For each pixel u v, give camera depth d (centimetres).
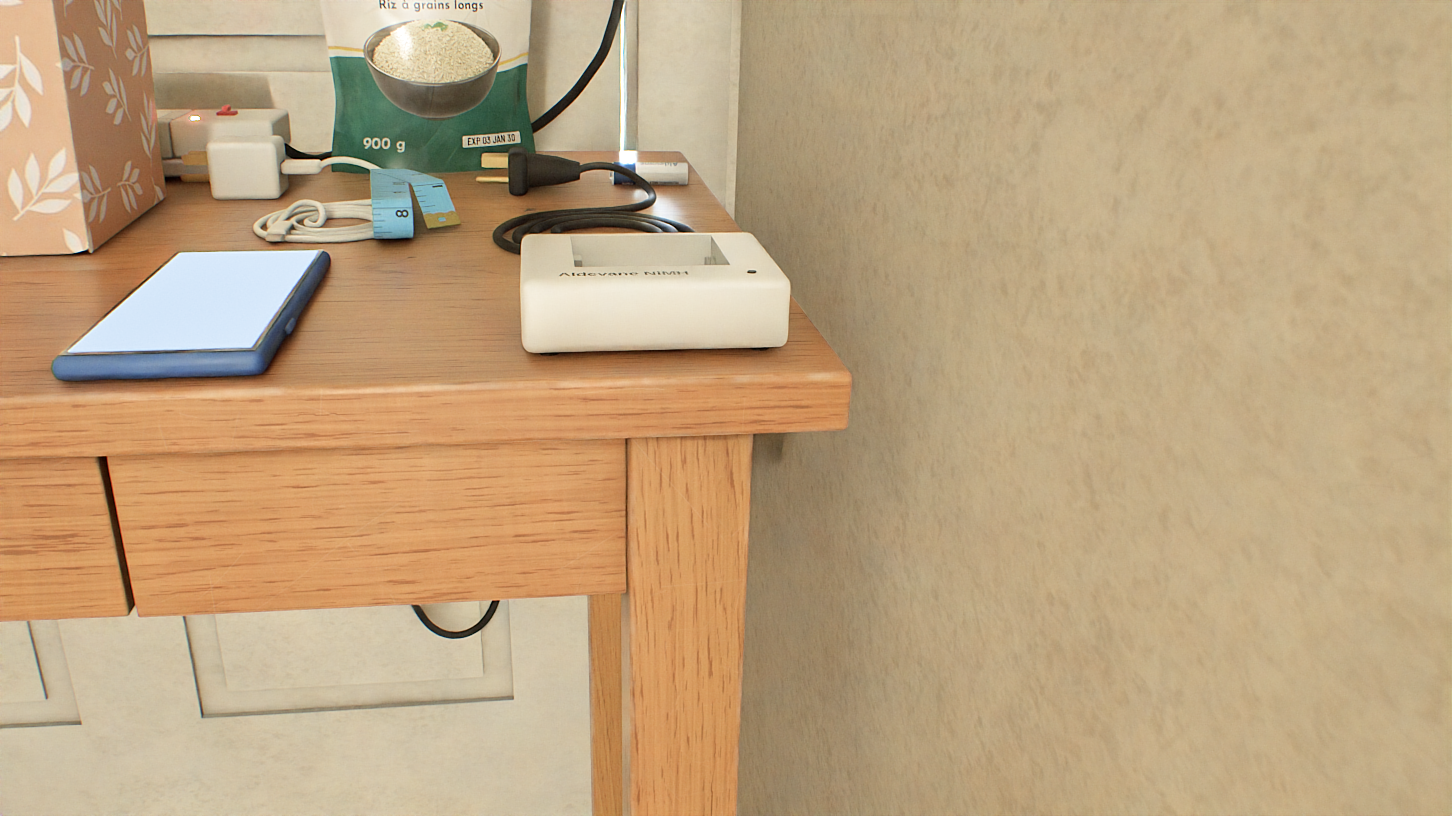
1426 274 20.4
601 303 40.7
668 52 86.3
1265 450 25.4
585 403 39.8
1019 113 37.9
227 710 105.5
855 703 60.9
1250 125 25.5
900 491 52.1
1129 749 31.9
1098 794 33.7
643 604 46.8
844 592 62.5
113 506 43.2
